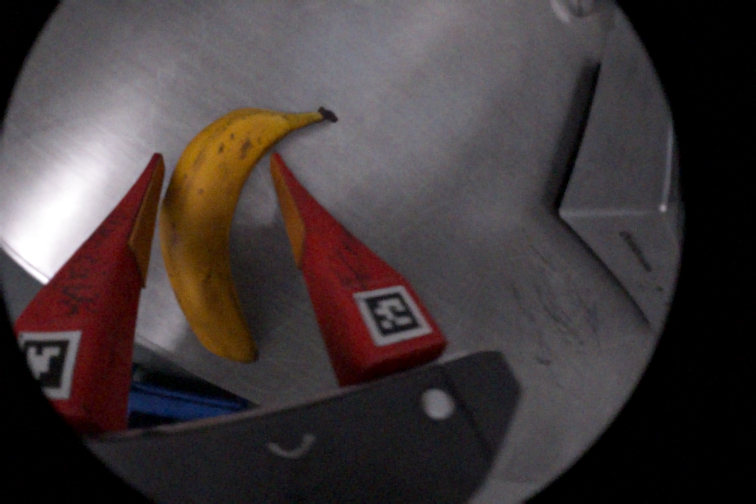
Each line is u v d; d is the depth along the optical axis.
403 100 0.215
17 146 0.138
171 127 0.167
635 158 0.192
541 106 0.262
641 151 0.189
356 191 0.200
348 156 0.200
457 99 0.231
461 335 0.222
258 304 0.177
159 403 0.789
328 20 0.200
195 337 0.165
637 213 0.176
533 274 0.248
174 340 0.162
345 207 0.197
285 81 0.189
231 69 0.179
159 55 0.166
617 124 0.221
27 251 0.139
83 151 0.151
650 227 0.176
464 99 0.233
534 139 0.256
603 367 0.283
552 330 0.254
